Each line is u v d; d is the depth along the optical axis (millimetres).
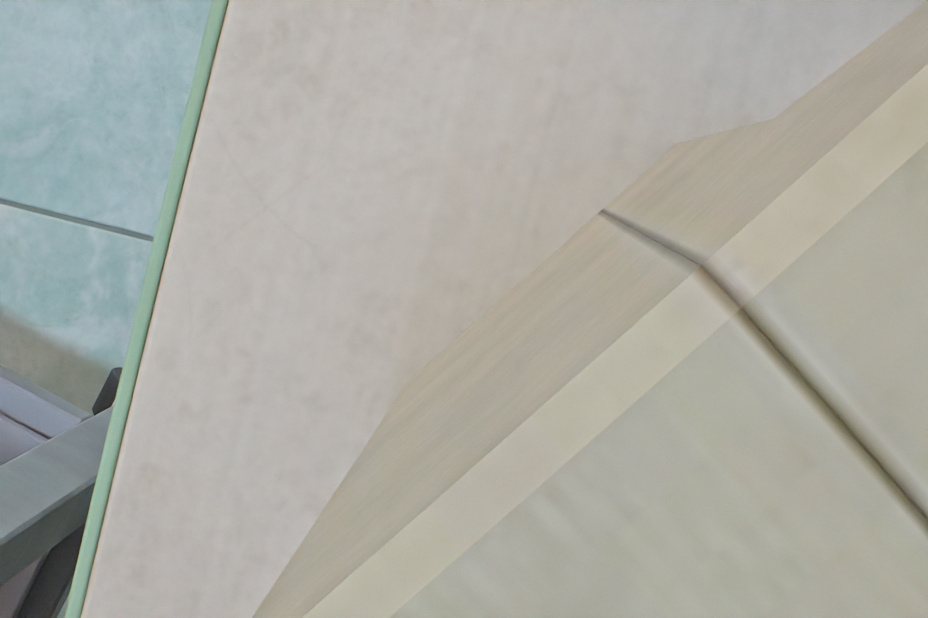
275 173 399
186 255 400
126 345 1159
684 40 394
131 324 1158
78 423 957
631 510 144
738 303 143
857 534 144
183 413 402
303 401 401
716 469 144
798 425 143
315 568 178
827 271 143
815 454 143
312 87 398
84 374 1161
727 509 144
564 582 145
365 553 154
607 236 288
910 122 143
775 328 143
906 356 143
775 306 143
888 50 184
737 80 394
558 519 144
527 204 397
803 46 393
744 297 143
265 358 401
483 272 398
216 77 398
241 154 399
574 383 147
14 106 1155
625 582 144
